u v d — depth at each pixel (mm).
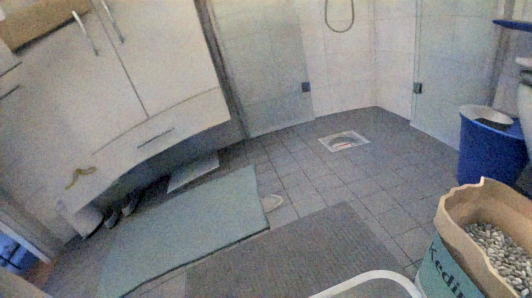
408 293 339
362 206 684
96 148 477
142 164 918
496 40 428
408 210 661
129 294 559
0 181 402
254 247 613
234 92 875
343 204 689
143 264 623
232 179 859
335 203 701
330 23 808
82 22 203
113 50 306
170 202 828
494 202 266
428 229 612
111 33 269
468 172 646
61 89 278
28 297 110
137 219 799
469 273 217
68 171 499
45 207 649
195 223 713
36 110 289
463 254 214
